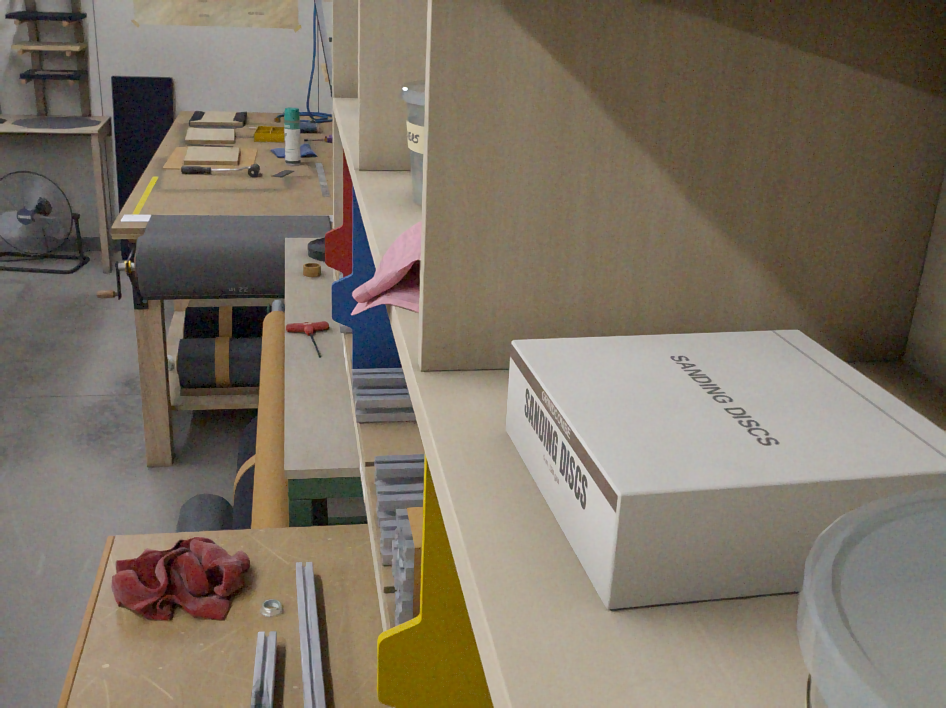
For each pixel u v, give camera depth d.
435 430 0.472
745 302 0.550
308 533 1.696
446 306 0.524
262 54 5.939
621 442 0.366
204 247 3.218
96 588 1.529
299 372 2.101
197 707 1.304
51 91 5.834
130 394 4.325
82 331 4.972
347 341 1.236
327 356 2.187
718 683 0.317
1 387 4.334
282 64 5.977
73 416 4.108
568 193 0.512
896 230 0.548
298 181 4.116
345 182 1.248
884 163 0.533
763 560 0.354
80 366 4.577
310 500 1.745
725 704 0.308
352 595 1.541
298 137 4.370
